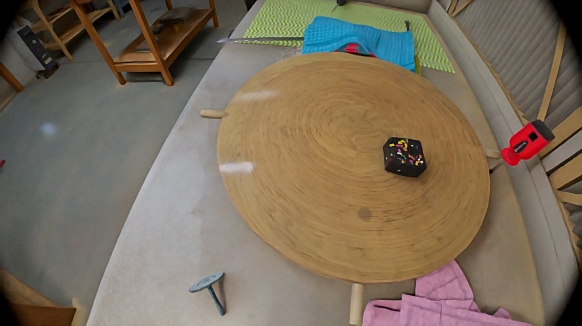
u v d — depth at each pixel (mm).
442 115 284
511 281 205
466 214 207
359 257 188
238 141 256
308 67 334
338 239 197
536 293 193
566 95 201
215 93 371
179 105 1588
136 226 247
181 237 242
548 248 199
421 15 592
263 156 245
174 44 1681
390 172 234
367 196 219
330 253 190
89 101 1663
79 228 1072
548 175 219
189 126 331
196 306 204
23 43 1574
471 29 403
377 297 209
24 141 1437
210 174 286
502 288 202
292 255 189
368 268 183
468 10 408
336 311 203
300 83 312
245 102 291
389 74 330
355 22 527
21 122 1570
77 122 1528
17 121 1582
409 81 322
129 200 1177
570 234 175
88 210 1134
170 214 256
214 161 297
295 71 328
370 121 274
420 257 186
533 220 230
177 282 215
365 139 258
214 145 311
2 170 1276
